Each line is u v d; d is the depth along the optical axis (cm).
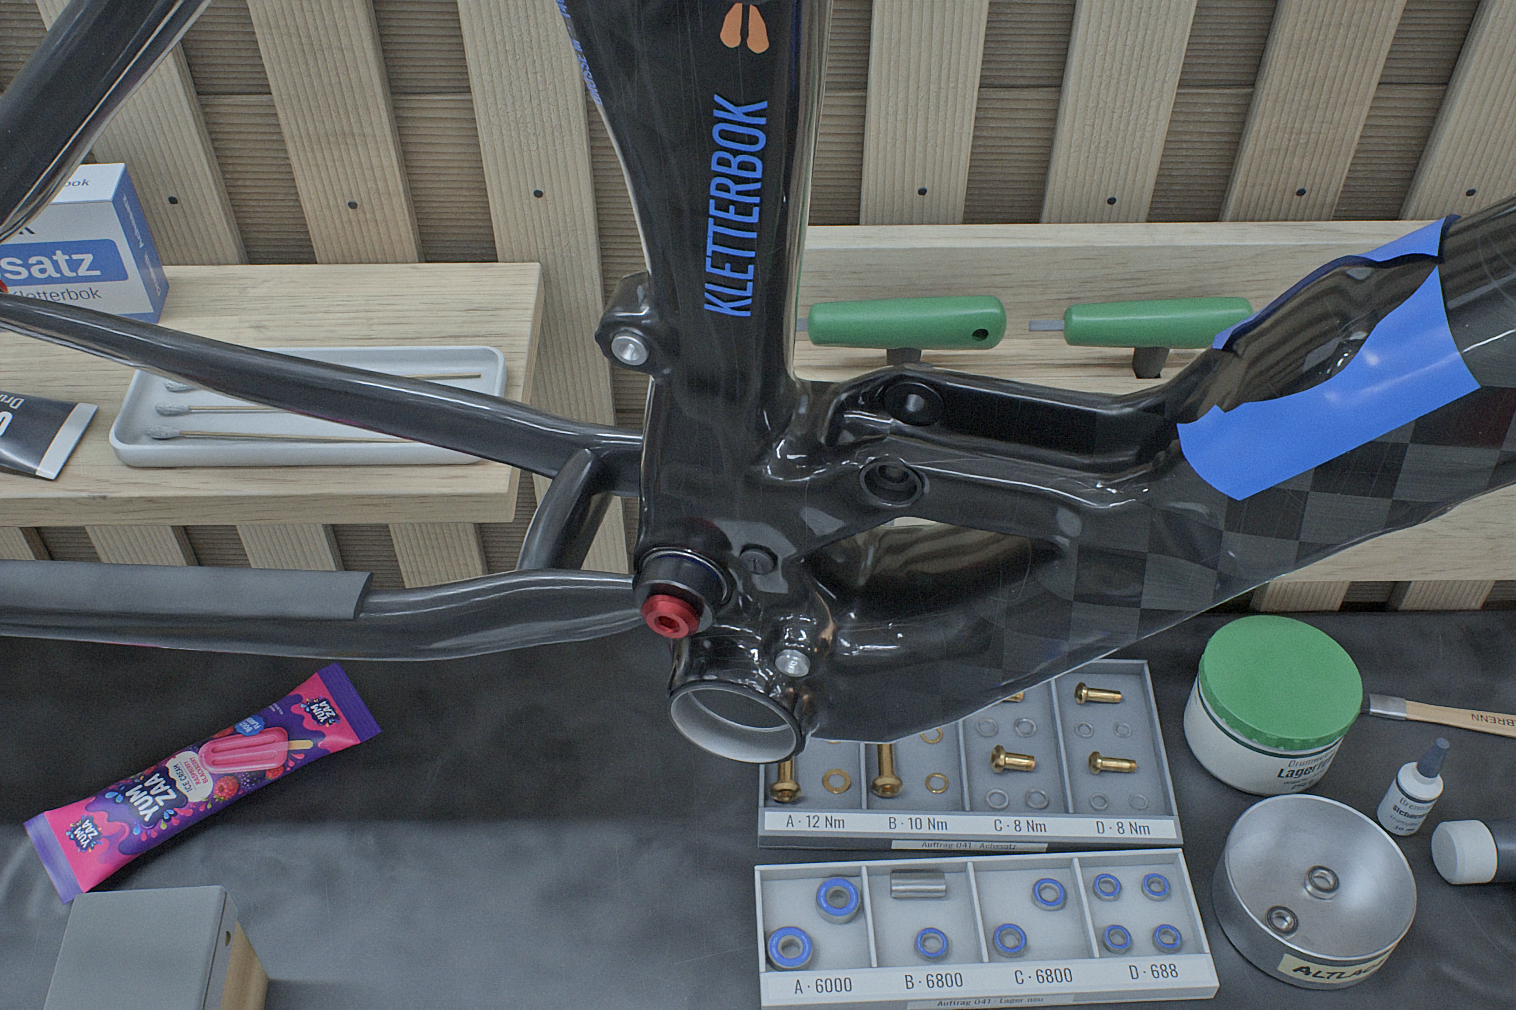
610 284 80.7
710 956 82.0
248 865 86.1
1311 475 35.6
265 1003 80.3
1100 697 92.8
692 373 40.1
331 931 83.2
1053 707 91.8
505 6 67.2
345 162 73.1
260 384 58.3
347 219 75.6
